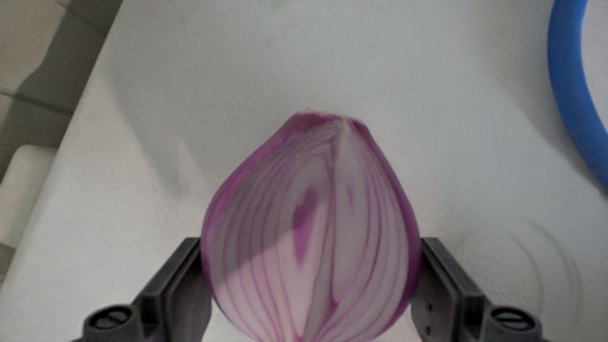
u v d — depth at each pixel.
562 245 0.158
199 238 0.129
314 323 0.121
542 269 0.157
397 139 0.165
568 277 0.157
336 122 0.122
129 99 0.172
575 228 0.158
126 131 0.171
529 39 0.167
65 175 0.170
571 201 0.159
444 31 0.169
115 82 0.173
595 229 0.158
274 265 0.116
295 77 0.170
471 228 0.160
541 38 0.167
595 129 0.149
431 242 0.124
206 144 0.169
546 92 0.164
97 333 0.082
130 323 0.086
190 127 0.170
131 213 0.167
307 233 0.119
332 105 0.168
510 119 0.164
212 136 0.169
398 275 0.104
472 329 0.092
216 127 0.169
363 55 0.169
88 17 0.254
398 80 0.168
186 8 0.175
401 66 0.168
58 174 0.171
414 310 0.131
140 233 0.166
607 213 0.158
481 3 0.169
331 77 0.169
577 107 0.150
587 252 0.157
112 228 0.167
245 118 0.169
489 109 0.165
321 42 0.171
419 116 0.166
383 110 0.167
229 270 0.109
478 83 0.166
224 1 0.175
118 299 0.164
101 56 0.177
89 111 0.173
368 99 0.167
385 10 0.171
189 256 0.118
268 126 0.168
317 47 0.171
